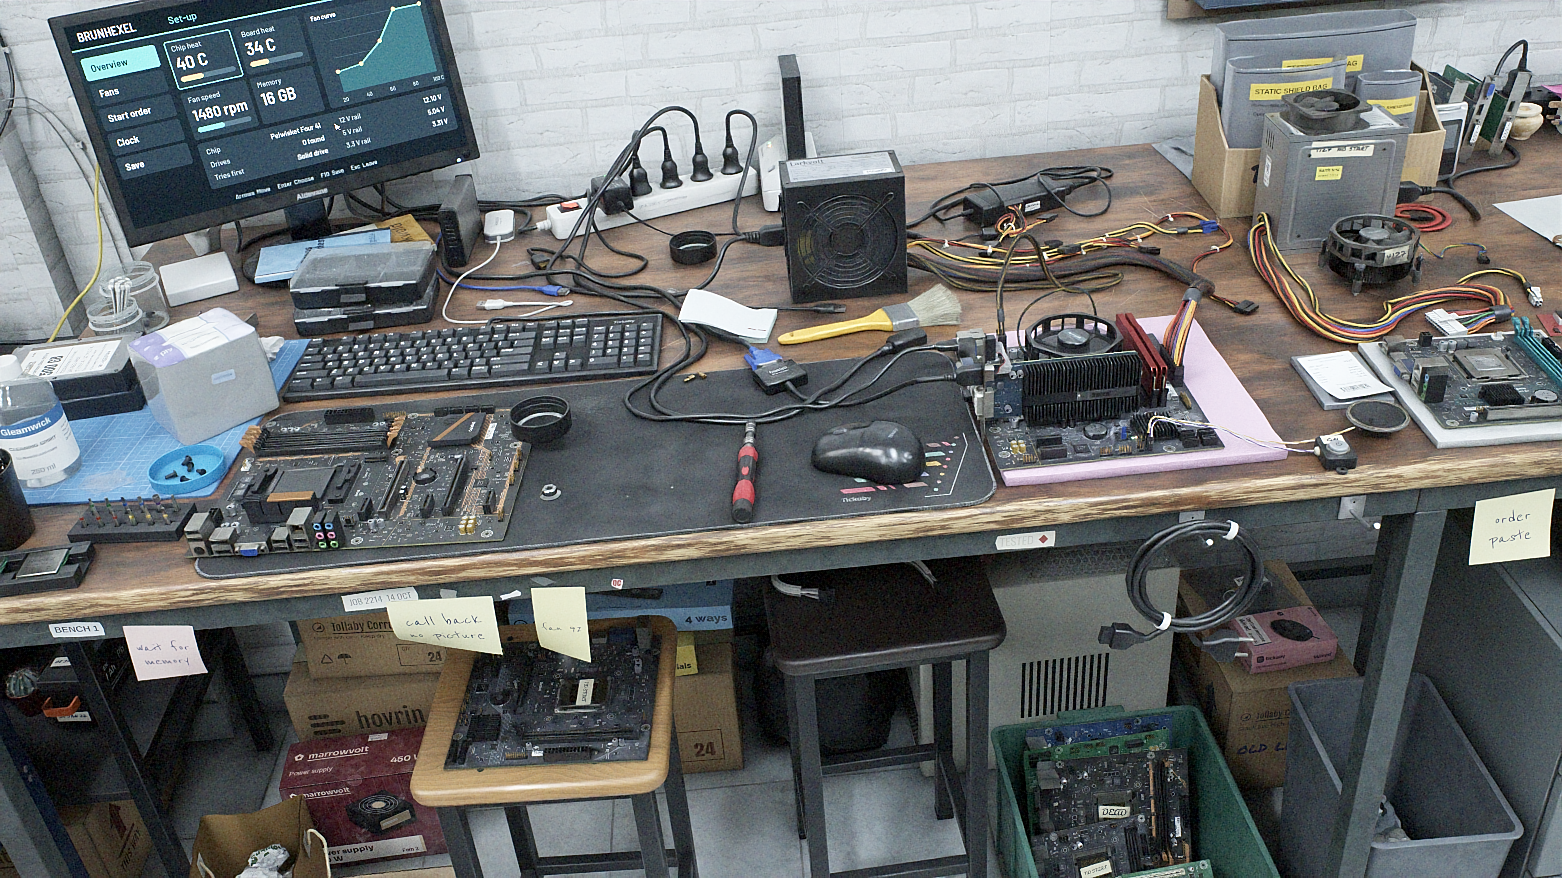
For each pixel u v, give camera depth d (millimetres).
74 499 1403
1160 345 1436
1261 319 1545
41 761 2013
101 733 2054
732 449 1391
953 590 1749
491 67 1922
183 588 1270
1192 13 1920
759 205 1929
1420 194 1654
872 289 1659
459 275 1794
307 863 1882
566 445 1421
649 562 1286
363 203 1980
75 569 1278
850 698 2211
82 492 1413
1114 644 1344
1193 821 2059
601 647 1724
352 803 2119
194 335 1467
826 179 1592
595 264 1802
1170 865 2005
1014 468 1305
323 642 2129
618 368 1538
